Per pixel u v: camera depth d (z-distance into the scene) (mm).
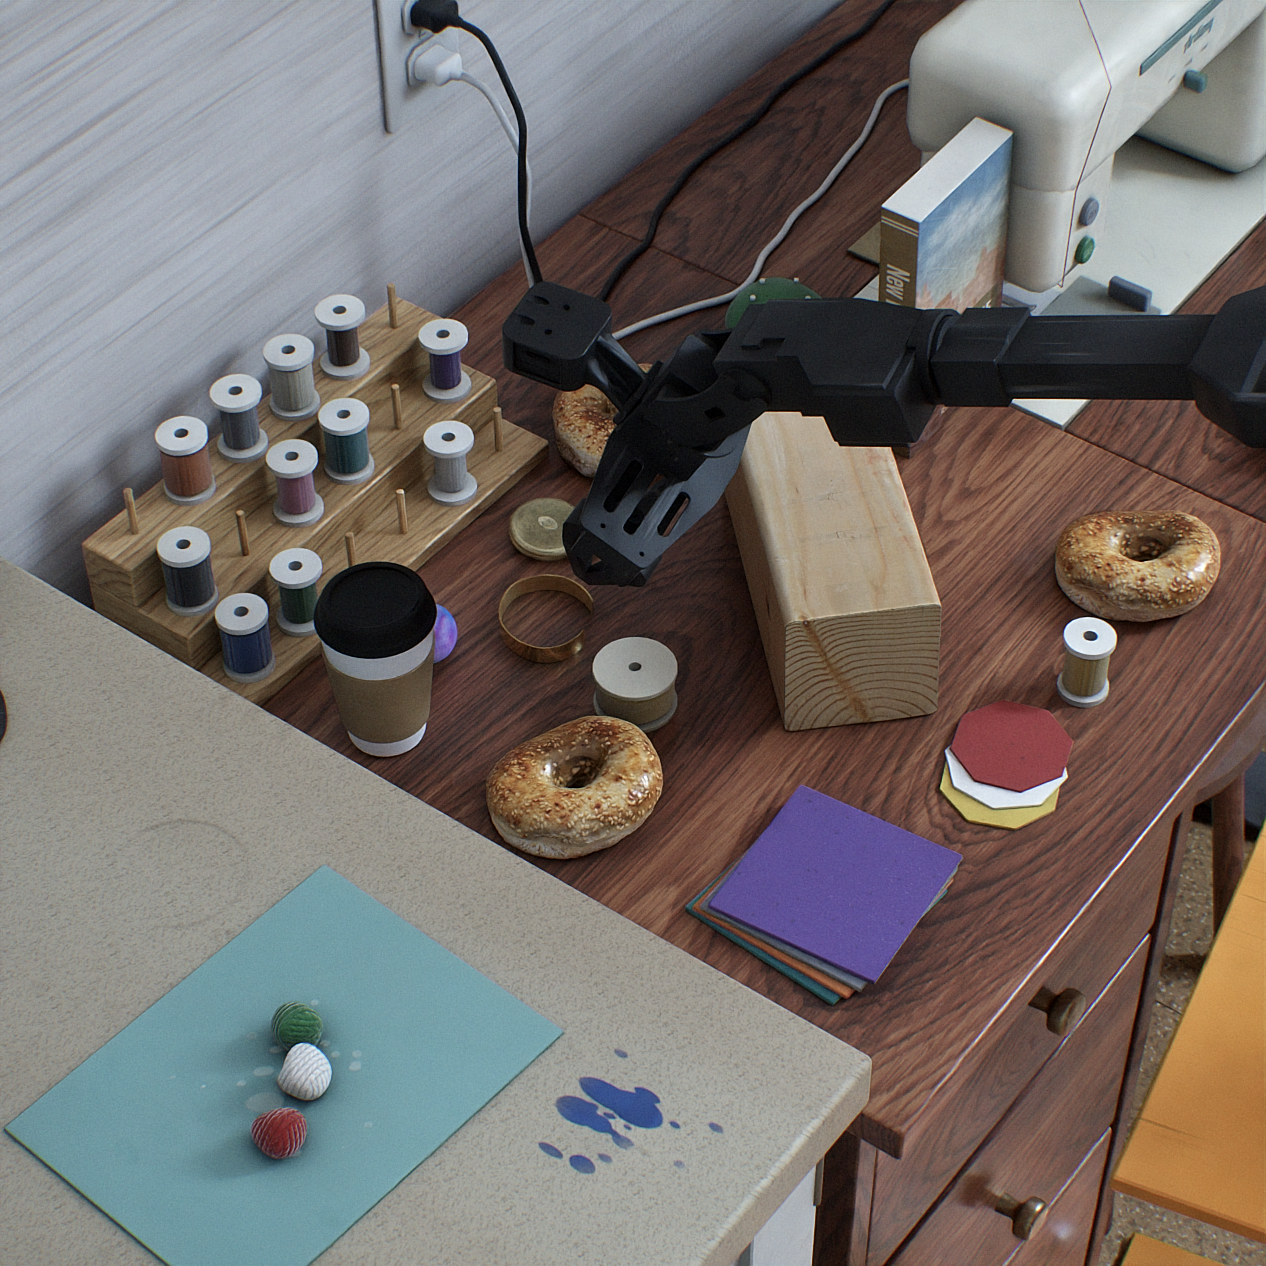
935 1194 1625
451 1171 1197
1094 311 1857
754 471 1618
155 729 1382
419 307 1755
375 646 1505
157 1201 1184
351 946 1282
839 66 2067
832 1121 1227
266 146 1656
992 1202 1745
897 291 1666
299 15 1627
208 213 1638
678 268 1896
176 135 1583
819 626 1537
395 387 1695
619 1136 1209
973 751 1574
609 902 1508
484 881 1312
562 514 1706
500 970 1274
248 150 1644
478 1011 1255
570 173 1950
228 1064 1235
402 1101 1221
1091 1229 2034
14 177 1486
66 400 1605
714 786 1566
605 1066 1236
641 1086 1228
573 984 1268
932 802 1556
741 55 2075
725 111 2026
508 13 1803
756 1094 1224
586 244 1916
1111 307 1860
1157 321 1290
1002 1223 1792
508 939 1287
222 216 1651
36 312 1549
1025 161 1690
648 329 1850
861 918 1480
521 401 1800
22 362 1558
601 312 1457
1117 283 1853
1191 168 1971
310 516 1657
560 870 1524
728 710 1607
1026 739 1580
